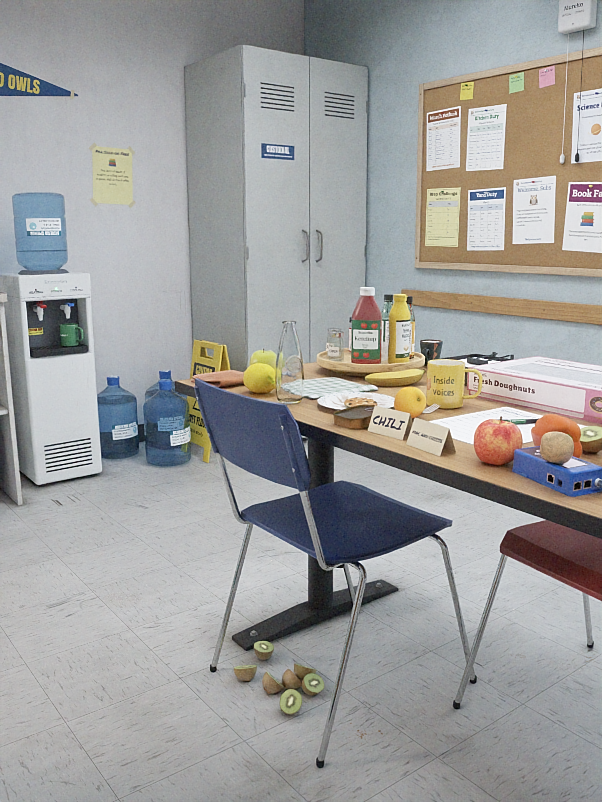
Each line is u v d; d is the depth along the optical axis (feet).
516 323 10.882
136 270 12.627
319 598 7.007
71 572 8.061
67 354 10.691
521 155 10.337
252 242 11.725
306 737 5.368
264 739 5.347
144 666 6.278
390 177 12.535
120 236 12.340
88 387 10.951
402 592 7.602
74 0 11.160
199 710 5.684
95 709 5.683
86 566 8.213
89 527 9.329
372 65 12.488
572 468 3.476
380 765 5.067
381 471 11.544
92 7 11.347
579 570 4.833
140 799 4.743
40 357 10.452
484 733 5.388
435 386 5.177
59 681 6.045
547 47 9.793
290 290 12.348
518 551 5.189
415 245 12.200
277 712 5.661
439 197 11.663
